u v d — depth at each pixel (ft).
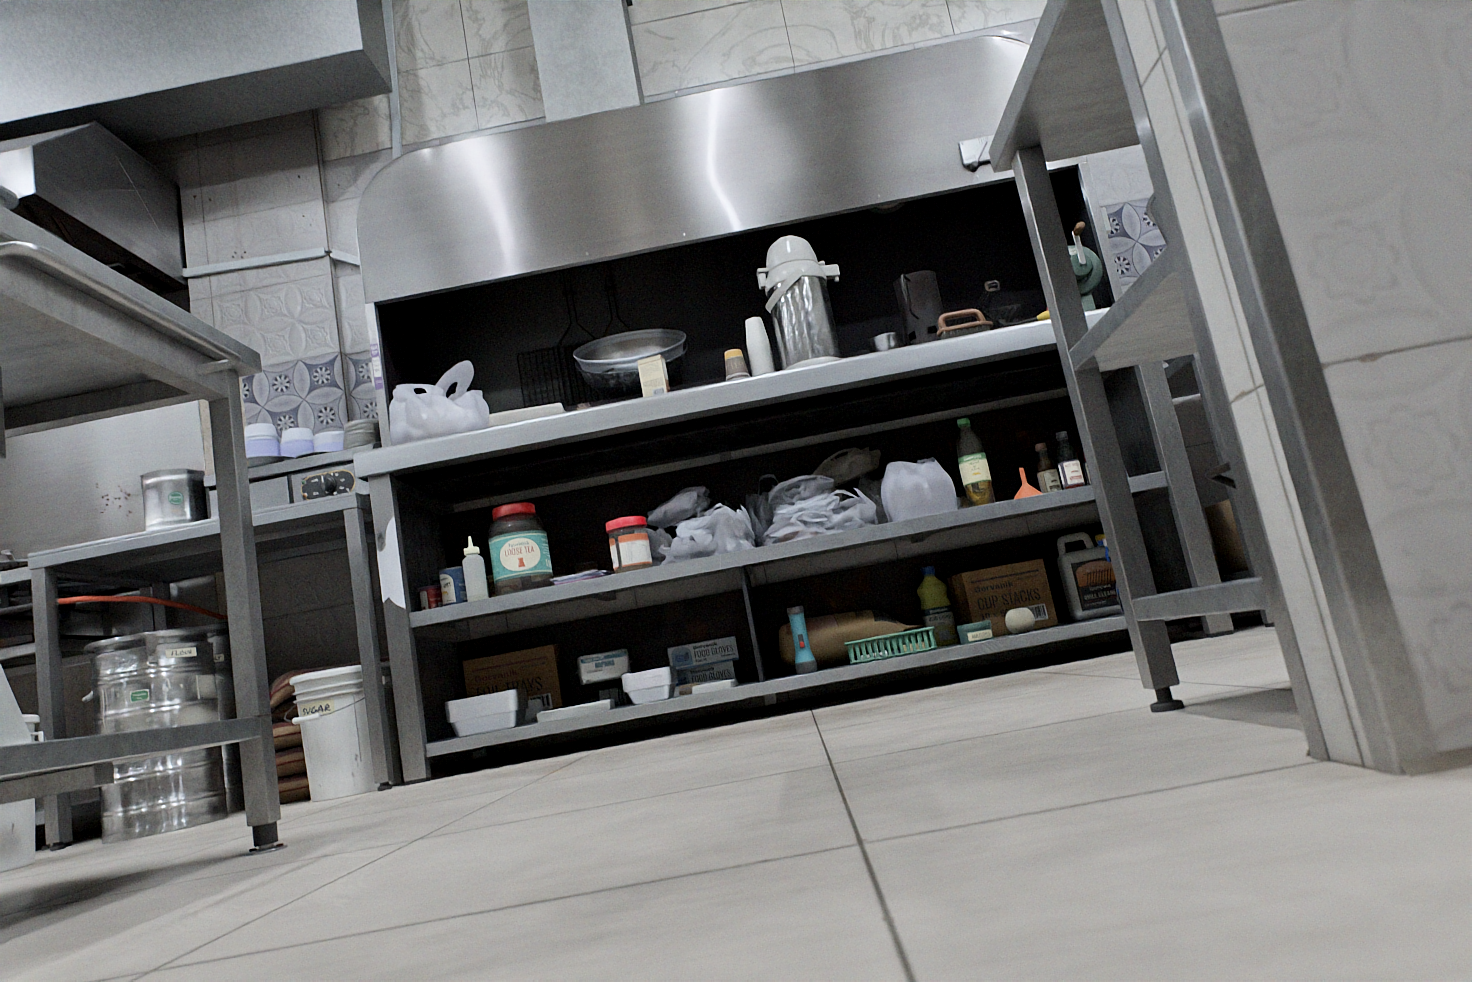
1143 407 9.747
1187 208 2.802
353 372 11.736
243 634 5.527
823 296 9.641
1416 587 2.367
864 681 10.791
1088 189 10.003
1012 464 10.979
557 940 2.215
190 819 8.691
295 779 9.709
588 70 10.769
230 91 11.004
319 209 11.973
